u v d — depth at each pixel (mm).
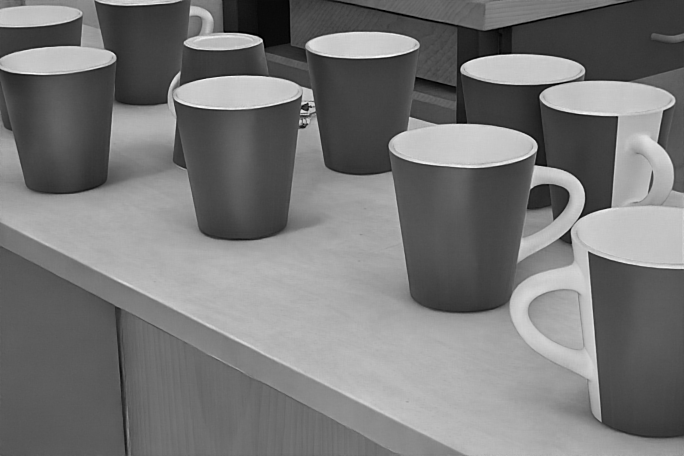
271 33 2350
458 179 867
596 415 771
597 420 772
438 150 945
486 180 868
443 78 2047
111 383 1760
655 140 981
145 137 1292
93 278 997
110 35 1371
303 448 1509
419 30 2062
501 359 845
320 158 1224
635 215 788
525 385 813
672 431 749
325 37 1204
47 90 1103
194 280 968
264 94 1071
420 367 837
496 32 1917
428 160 943
